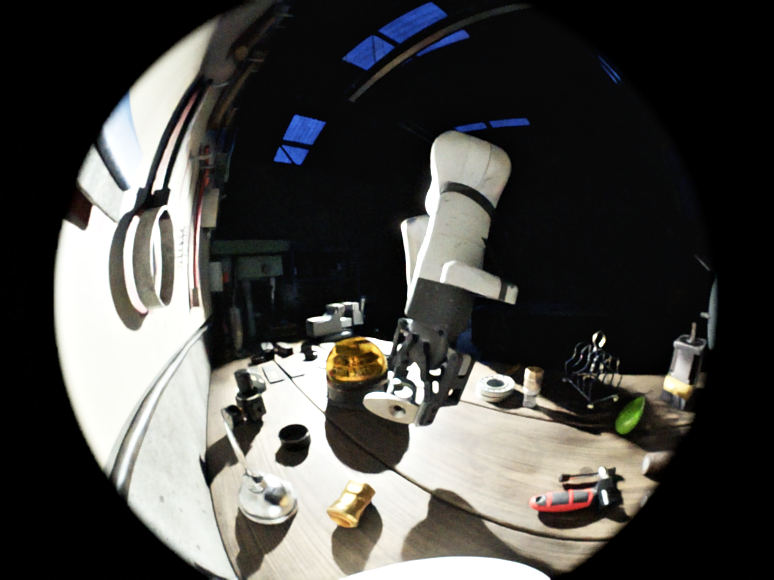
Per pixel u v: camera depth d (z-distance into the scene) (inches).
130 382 2.23
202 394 12.63
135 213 2.82
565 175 78.38
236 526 3.34
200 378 13.68
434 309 8.24
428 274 8.47
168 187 4.20
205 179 12.16
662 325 22.16
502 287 6.84
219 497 4.57
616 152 46.37
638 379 7.84
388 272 148.37
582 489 3.46
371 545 3.90
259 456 8.51
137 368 2.83
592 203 70.22
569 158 72.78
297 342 36.20
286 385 18.67
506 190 109.47
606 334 72.14
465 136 7.52
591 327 79.73
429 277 8.42
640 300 54.25
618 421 5.22
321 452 9.69
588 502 2.41
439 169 8.79
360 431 11.86
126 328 2.61
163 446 3.20
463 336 159.47
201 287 19.24
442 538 3.96
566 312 66.37
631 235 54.71
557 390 12.16
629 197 49.91
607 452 4.42
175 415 5.58
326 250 99.65
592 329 79.22
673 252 23.67
